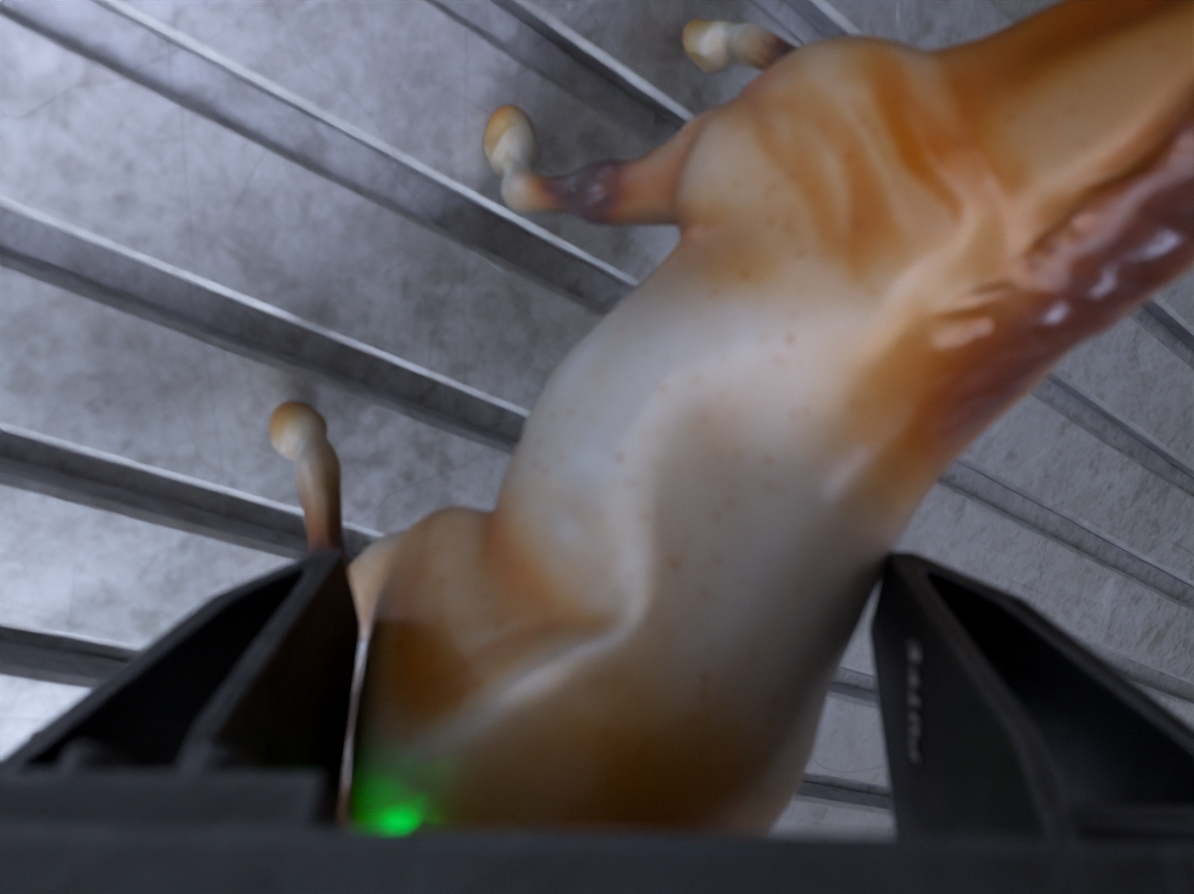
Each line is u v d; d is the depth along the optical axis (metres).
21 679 0.196
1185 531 0.387
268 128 0.193
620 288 0.243
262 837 0.052
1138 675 0.435
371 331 0.205
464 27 0.192
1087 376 0.323
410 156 0.196
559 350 0.227
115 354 0.183
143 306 0.186
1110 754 0.099
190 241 0.182
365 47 0.185
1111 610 0.382
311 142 0.198
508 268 0.214
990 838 0.051
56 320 0.177
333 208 0.192
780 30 0.225
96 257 0.187
